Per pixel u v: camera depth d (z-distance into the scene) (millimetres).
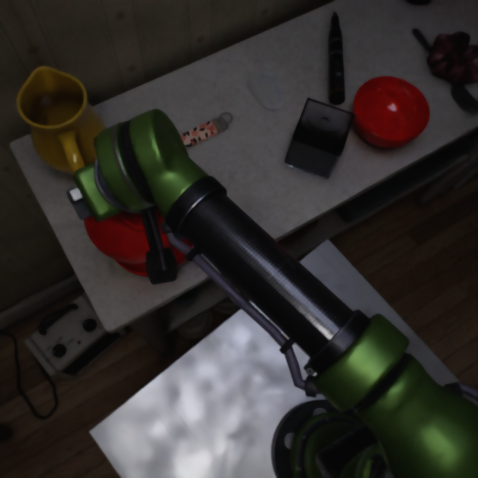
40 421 1337
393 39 855
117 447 760
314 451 637
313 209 731
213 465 760
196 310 1140
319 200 737
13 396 1355
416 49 851
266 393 803
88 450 1320
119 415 776
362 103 766
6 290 1221
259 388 805
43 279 1287
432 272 1566
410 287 1543
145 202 321
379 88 762
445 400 268
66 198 710
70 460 1309
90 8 626
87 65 709
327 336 272
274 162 755
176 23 734
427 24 873
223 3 751
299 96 800
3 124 720
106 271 677
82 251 685
